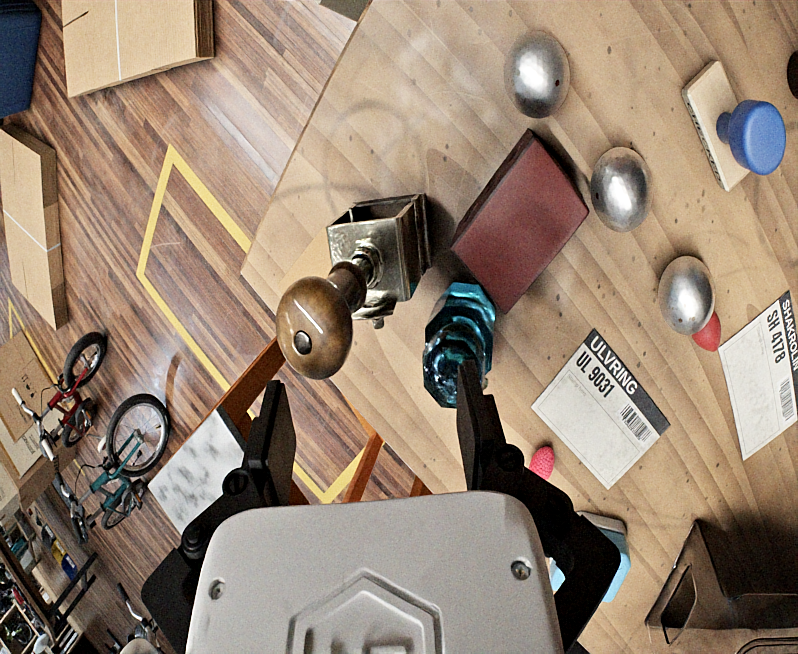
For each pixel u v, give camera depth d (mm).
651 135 227
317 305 179
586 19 217
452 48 252
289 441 176
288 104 1227
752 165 156
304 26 1123
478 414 148
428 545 100
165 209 1534
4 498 1982
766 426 253
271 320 1540
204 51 1186
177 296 1673
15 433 2170
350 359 364
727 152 196
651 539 327
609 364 288
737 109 161
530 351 308
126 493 1987
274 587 94
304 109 1217
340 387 378
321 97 292
